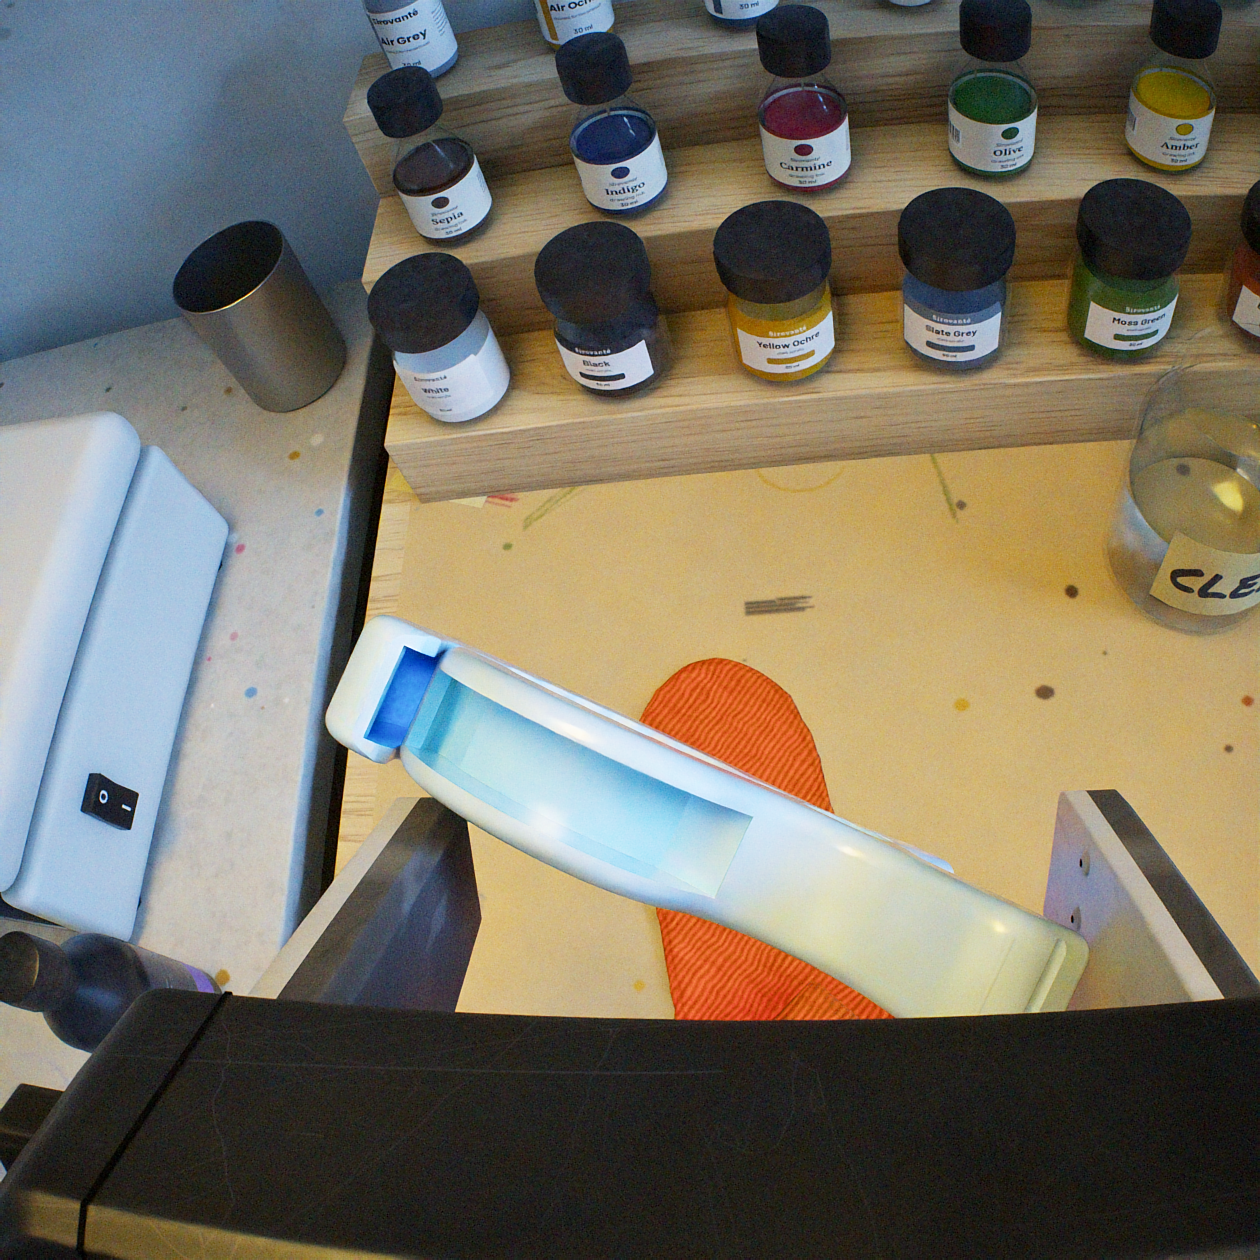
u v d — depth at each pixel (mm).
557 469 460
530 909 393
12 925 434
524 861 402
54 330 618
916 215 364
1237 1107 58
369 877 117
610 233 388
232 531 503
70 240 550
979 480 433
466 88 404
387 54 398
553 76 396
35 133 479
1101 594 401
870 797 386
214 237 486
